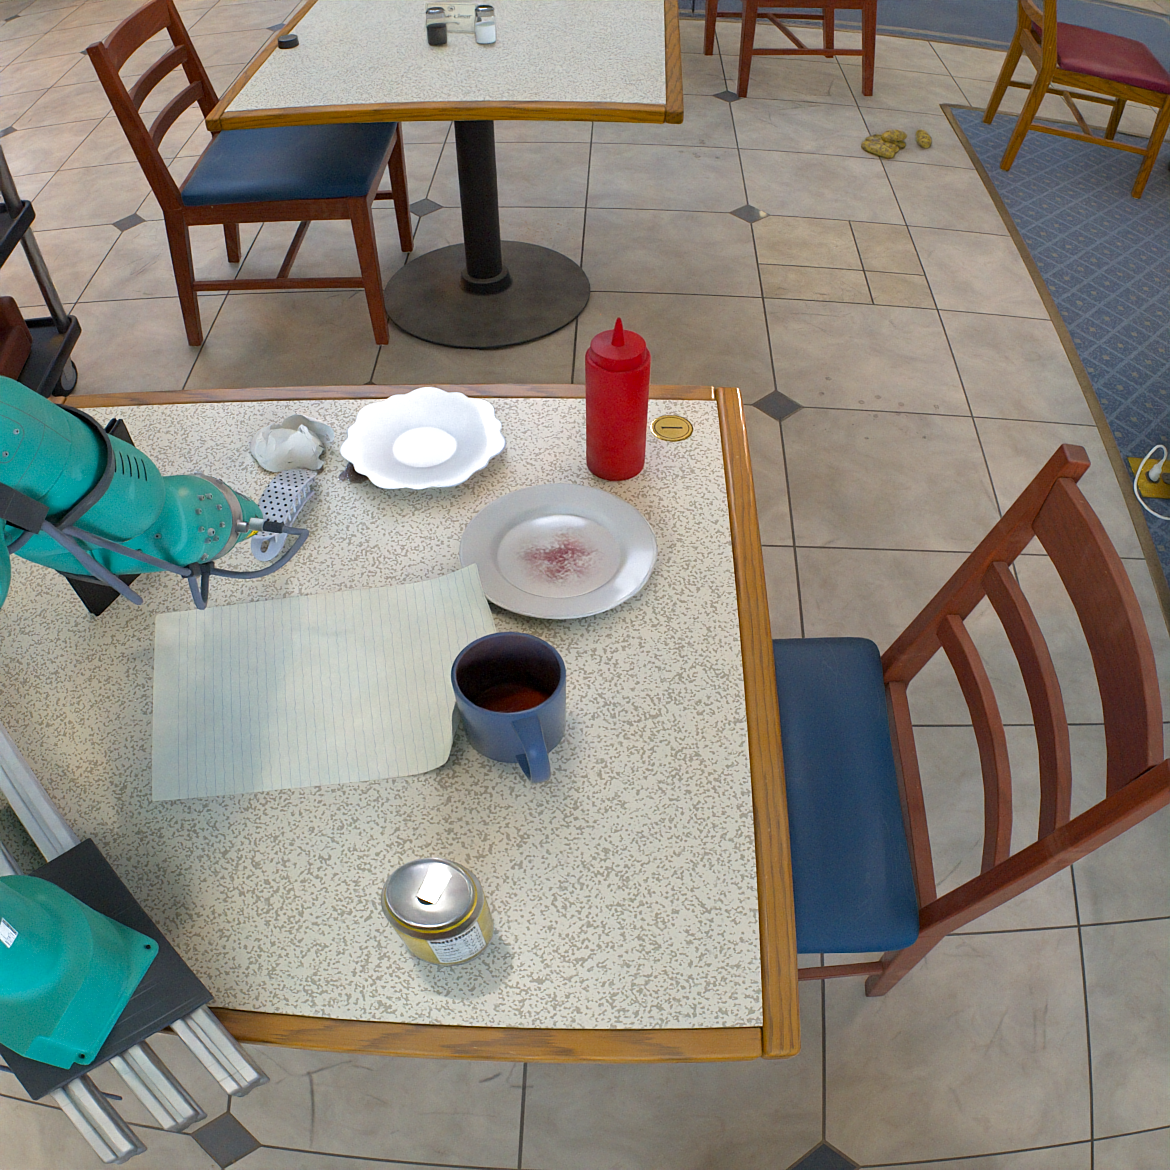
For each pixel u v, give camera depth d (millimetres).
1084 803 1618
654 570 994
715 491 1055
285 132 2044
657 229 2587
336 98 1616
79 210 2735
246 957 759
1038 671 978
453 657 934
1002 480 2061
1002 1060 1351
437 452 1077
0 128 3176
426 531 1022
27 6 4189
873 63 3024
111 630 948
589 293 2387
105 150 2973
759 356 2279
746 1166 1267
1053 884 1530
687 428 1107
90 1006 649
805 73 3252
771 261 2506
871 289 2445
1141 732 779
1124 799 771
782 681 1221
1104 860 1551
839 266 2501
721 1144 1291
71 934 655
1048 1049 1356
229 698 904
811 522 1987
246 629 950
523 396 1138
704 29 3234
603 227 2590
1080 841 819
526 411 1124
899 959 1182
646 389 967
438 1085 1348
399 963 761
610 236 2564
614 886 803
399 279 2420
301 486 1002
